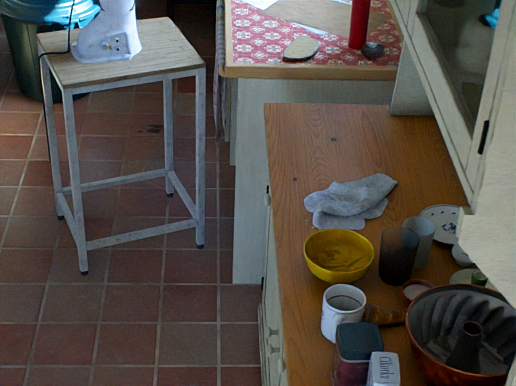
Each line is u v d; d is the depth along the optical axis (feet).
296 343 5.741
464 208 4.262
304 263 6.395
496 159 4.031
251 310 10.103
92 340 9.600
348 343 5.216
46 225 11.172
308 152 7.590
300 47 9.094
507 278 4.457
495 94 3.928
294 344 5.733
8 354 9.374
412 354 5.713
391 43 9.380
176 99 13.894
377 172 7.394
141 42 9.798
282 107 8.186
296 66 8.858
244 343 9.676
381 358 5.056
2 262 10.560
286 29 9.531
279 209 6.908
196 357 9.473
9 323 9.752
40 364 9.283
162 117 13.429
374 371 4.973
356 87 9.004
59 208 11.159
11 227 11.105
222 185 12.067
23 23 12.631
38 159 12.363
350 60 9.016
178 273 10.556
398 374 4.965
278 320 7.341
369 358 5.190
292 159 7.489
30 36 12.829
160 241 11.027
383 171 7.410
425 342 5.759
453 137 4.573
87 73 9.164
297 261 6.409
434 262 6.477
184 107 13.704
